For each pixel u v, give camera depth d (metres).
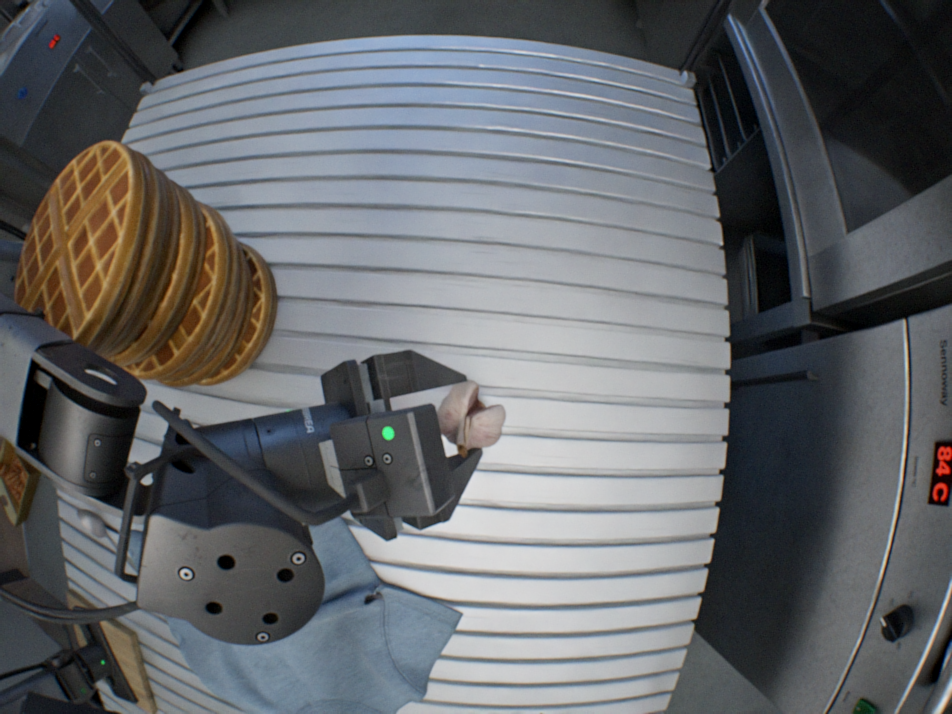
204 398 0.428
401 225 0.453
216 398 0.427
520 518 0.400
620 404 0.417
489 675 0.369
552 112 0.476
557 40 1.340
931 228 0.185
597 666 0.366
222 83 0.508
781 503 0.415
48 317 0.178
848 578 0.248
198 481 0.130
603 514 0.398
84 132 0.891
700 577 0.379
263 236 0.470
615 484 0.403
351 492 0.137
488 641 0.377
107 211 0.189
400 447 0.150
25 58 0.478
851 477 0.295
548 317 0.437
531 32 1.349
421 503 0.147
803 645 0.270
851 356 0.327
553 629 0.377
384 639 0.370
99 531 0.397
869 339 0.297
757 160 0.674
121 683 0.326
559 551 0.393
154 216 0.213
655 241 0.444
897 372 0.248
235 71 0.520
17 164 0.636
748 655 0.361
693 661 0.962
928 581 0.133
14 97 0.508
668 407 0.414
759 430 0.505
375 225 0.454
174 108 0.506
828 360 0.370
